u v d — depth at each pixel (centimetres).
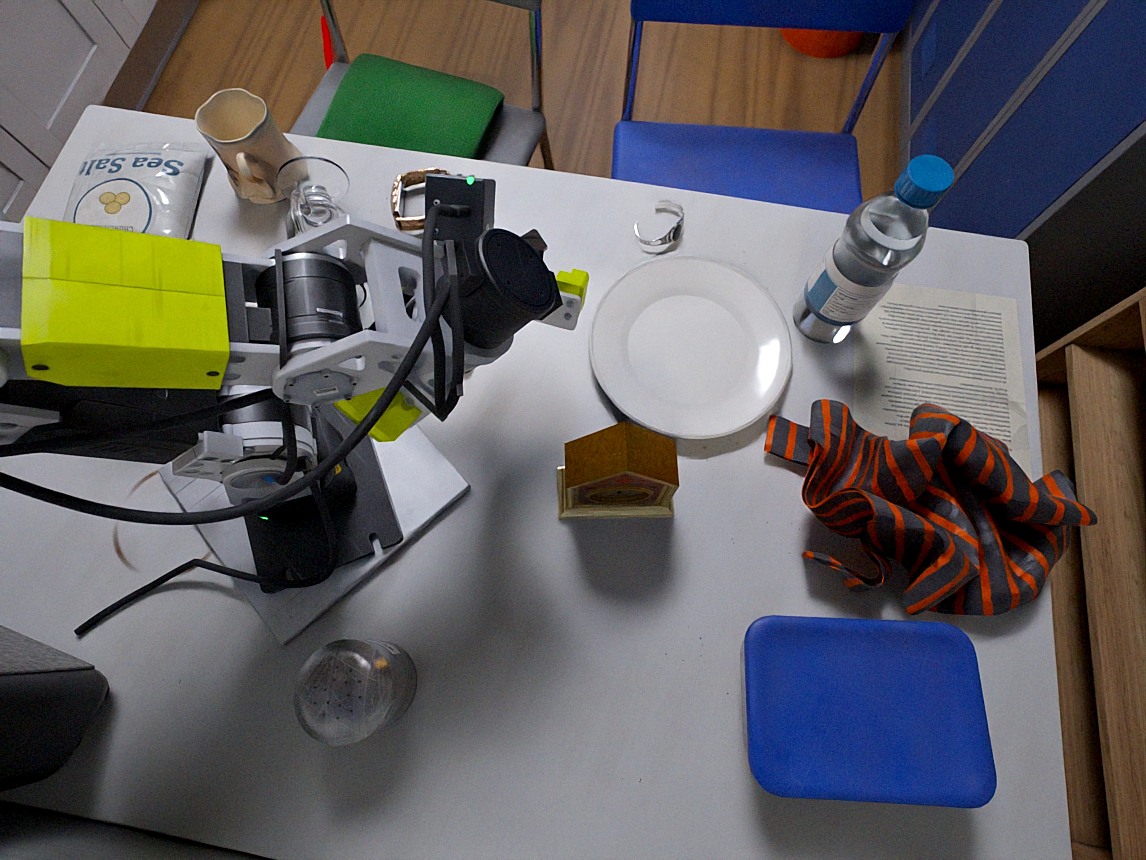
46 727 45.6
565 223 67.9
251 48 176.0
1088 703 100.0
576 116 166.4
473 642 53.7
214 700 52.4
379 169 70.6
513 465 58.9
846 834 48.7
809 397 60.9
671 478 48.3
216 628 54.3
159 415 36.8
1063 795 49.5
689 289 64.0
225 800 49.9
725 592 54.9
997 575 51.1
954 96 133.6
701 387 60.7
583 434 59.9
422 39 176.5
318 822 49.4
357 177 70.3
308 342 31.8
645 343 62.3
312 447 45.4
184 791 50.2
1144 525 94.3
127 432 33.2
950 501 53.0
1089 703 100.0
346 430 58.1
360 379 34.1
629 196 69.0
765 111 166.4
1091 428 99.4
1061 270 105.2
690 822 49.1
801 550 56.0
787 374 59.4
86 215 64.4
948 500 53.2
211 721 51.9
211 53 175.5
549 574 55.6
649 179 102.2
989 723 51.2
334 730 43.2
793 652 46.8
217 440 39.2
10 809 49.7
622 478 47.3
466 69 172.5
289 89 170.8
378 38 176.8
